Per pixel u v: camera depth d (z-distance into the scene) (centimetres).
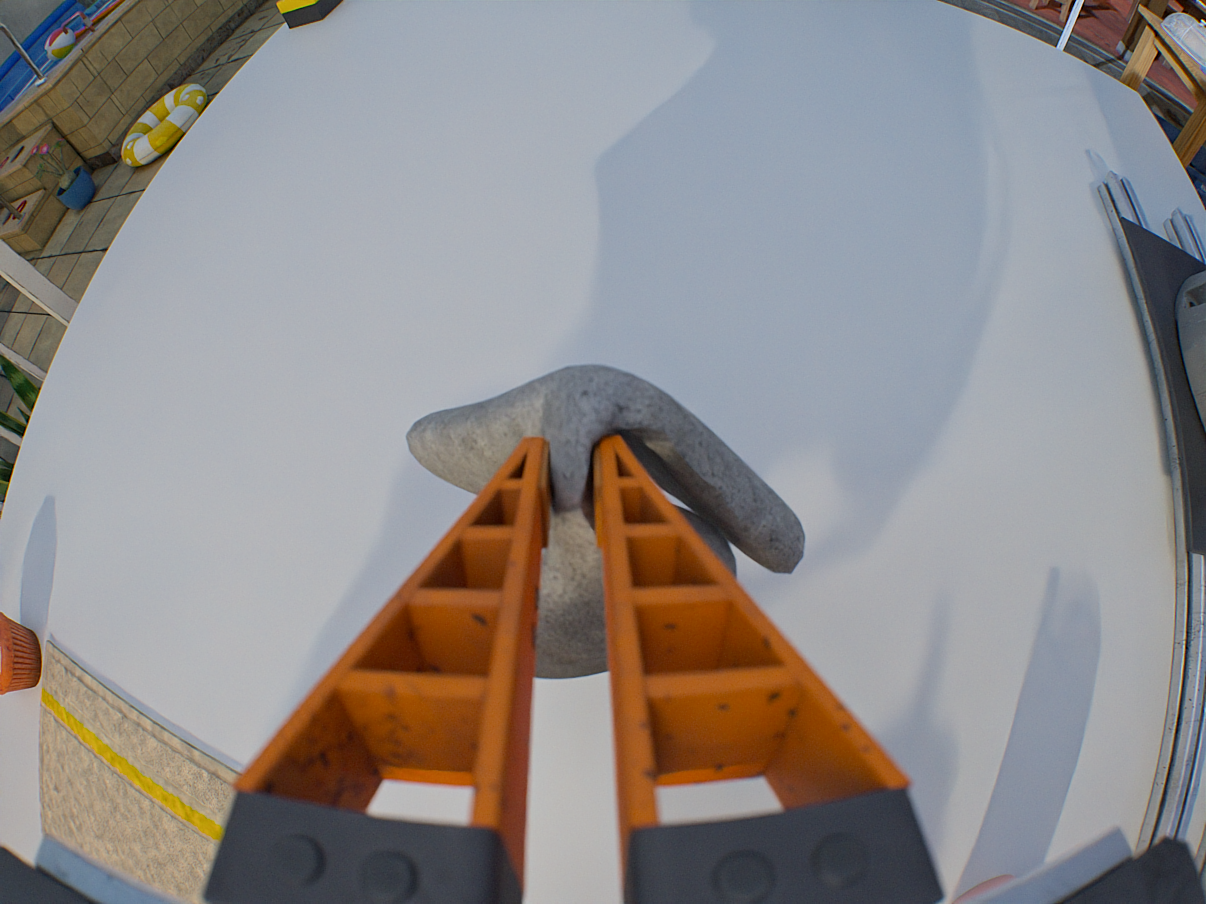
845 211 35.8
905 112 39.3
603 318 34.5
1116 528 26.5
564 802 25.9
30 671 28.9
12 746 28.1
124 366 39.0
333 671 5.4
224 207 43.8
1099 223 34.2
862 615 27.4
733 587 6.8
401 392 34.3
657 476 20.0
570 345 34.1
